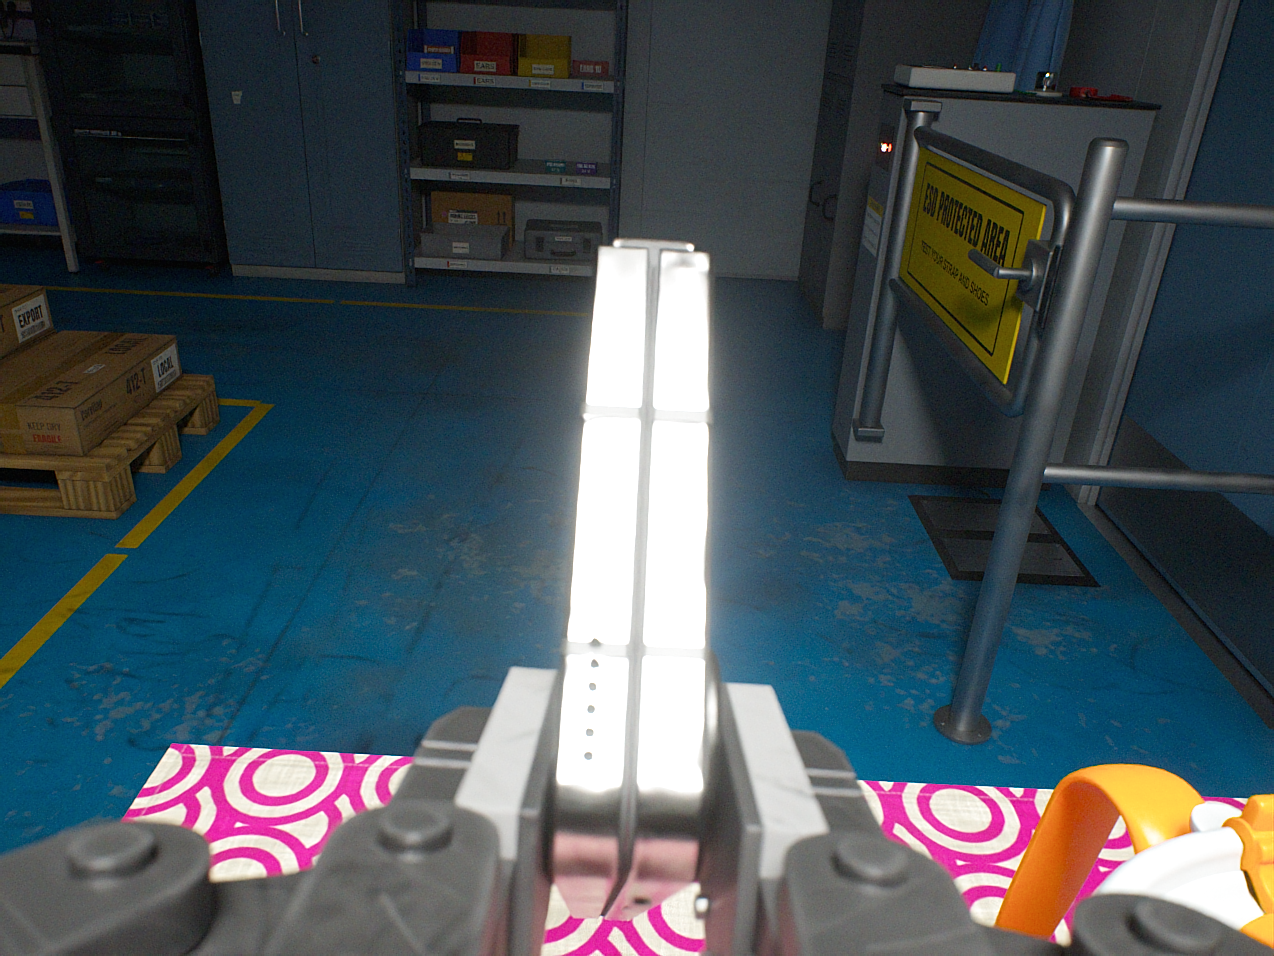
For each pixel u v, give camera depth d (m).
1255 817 0.161
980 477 2.578
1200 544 2.043
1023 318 2.373
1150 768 0.204
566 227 4.199
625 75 4.145
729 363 3.428
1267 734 1.708
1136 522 2.306
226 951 0.061
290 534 2.185
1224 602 1.950
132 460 2.263
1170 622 2.028
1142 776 0.199
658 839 0.080
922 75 2.158
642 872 0.082
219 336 3.430
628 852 0.081
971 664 1.612
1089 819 0.220
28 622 1.832
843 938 0.058
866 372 2.443
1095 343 2.484
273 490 2.376
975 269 1.733
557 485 2.478
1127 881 0.154
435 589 2.008
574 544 0.090
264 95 3.837
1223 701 1.789
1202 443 2.056
